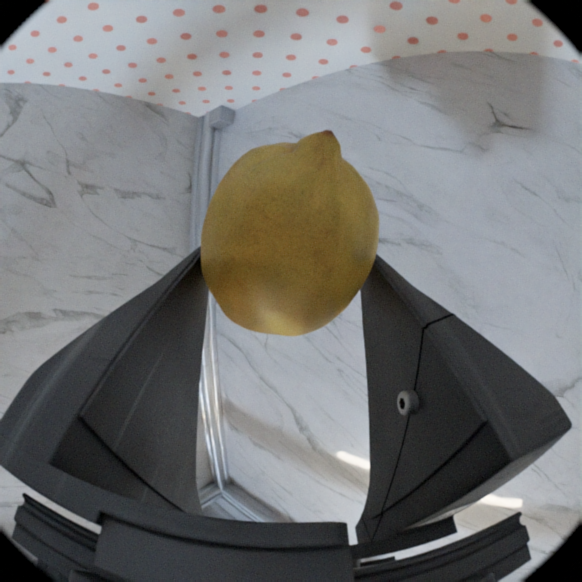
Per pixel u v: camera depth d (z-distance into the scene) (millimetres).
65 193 225
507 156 152
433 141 191
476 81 149
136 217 310
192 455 71
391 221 230
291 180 52
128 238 306
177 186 352
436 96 178
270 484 388
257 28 163
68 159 217
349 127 240
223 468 460
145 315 52
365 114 226
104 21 106
